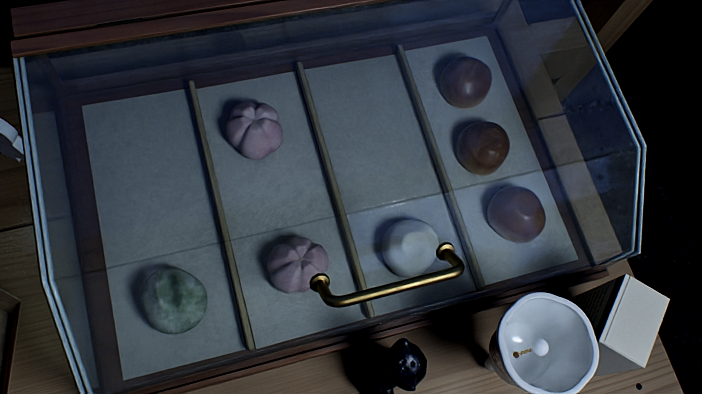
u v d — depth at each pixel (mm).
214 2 494
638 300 495
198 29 485
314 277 460
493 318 604
